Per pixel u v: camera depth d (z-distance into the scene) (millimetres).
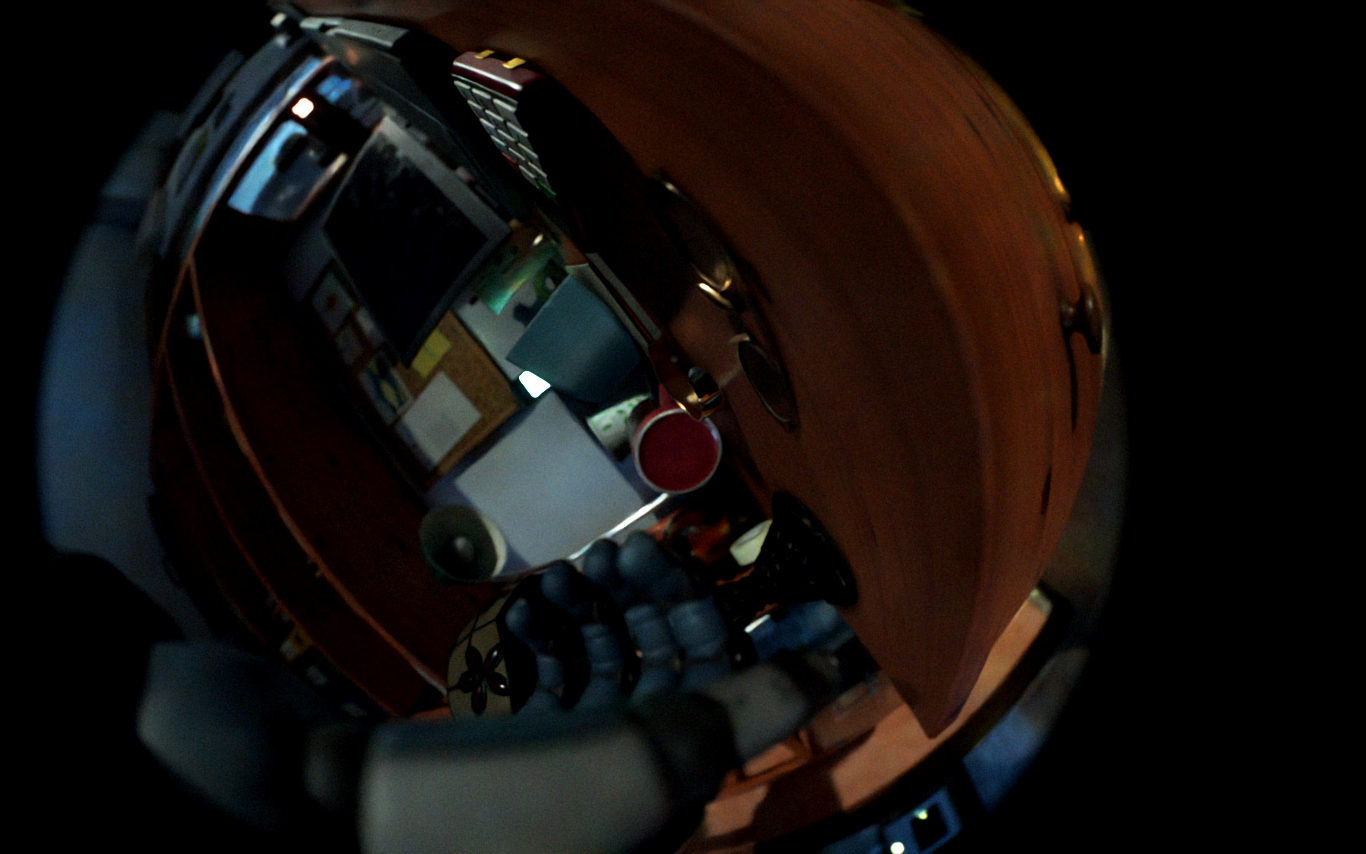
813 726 420
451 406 614
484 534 492
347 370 613
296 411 470
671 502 635
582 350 250
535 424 619
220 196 230
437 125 132
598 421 426
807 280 51
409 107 137
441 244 290
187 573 492
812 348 67
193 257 266
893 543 73
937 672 55
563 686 77
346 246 327
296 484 400
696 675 55
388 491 592
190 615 560
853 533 106
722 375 158
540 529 671
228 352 349
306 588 498
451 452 637
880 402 52
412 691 546
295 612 439
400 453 648
